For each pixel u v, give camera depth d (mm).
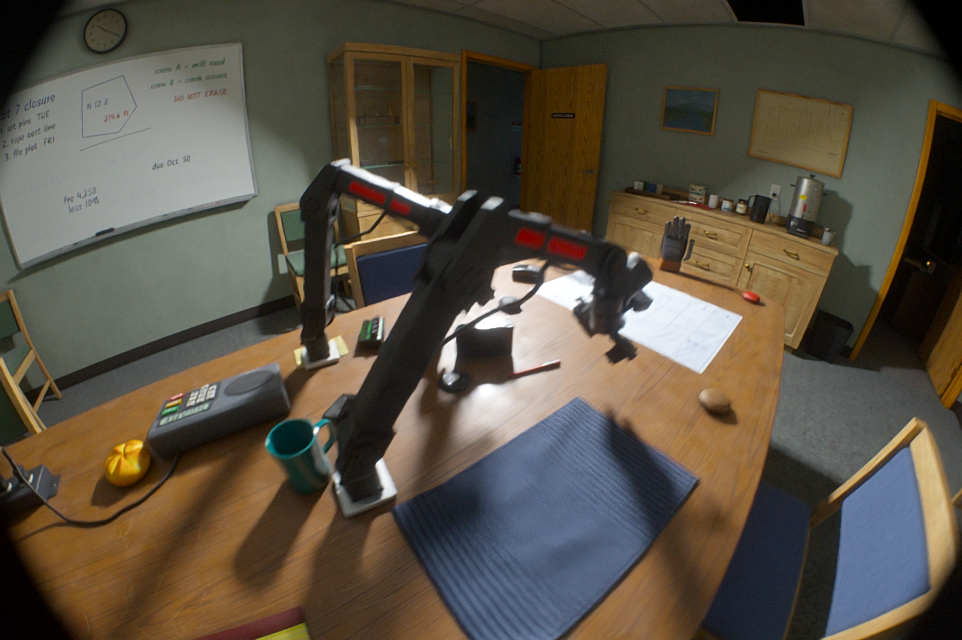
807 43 1478
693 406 645
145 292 1750
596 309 564
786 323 1989
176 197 1702
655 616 308
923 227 2553
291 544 383
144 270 1704
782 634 376
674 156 2668
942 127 1608
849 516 466
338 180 572
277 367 690
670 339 879
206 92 1565
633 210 2686
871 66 1196
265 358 766
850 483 523
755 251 2036
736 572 519
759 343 858
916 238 2752
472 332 763
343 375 726
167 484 419
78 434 449
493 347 785
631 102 2763
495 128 5053
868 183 1539
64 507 303
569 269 1329
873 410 1445
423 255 407
